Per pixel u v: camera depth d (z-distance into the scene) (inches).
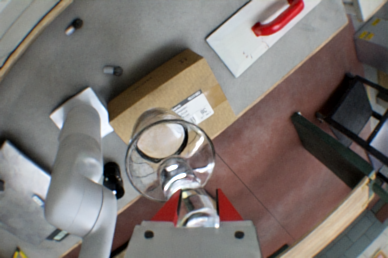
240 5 22.87
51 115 20.36
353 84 77.62
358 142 67.08
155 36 21.52
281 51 27.06
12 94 18.36
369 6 28.94
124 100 20.95
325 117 80.99
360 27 76.74
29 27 14.04
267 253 127.90
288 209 111.01
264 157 86.57
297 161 95.42
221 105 22.26
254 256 4.67
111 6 18.77
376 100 101.21
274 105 77.34
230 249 4.94
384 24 70.61
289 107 80.21
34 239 24.29
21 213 22.08
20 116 19.57
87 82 21.05
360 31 76.18
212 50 24.15
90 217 11.56
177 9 21.03
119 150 25.42
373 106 102.61
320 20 27.00
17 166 19.80
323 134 69.65
